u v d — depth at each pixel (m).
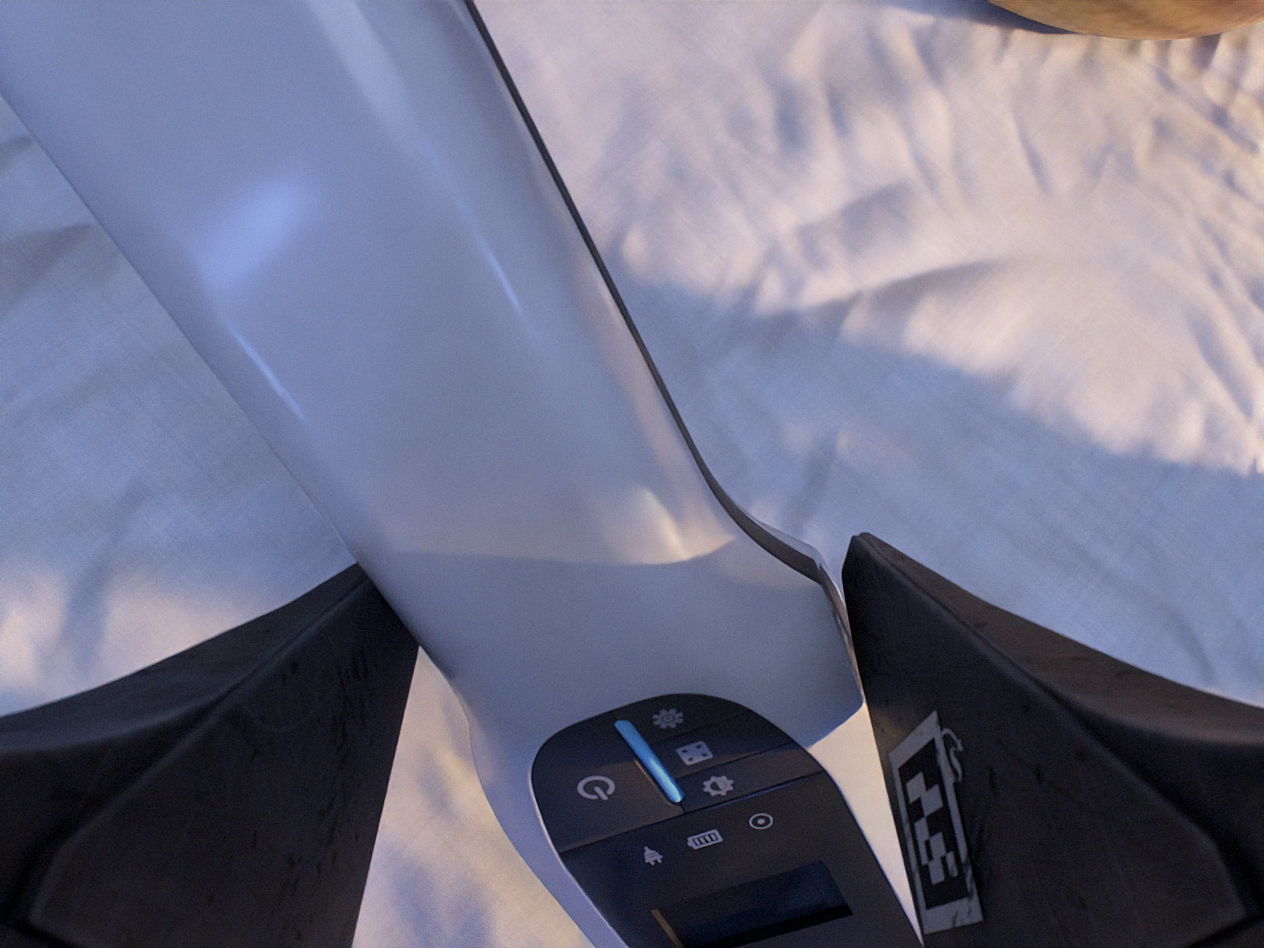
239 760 0.086
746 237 0.322
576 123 0.327
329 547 0.276
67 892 0.062
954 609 0.108
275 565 0.273
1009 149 0.344
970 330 0.321
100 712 0.077
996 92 0.351
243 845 0.088
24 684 0.257
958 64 0.353
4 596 0.263
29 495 0.271
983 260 0.330
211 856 0.082
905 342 0.317
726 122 0.334
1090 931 0.078
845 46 0.349
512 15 0.336
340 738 0.113
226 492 0.278
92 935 0.065
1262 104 0.363
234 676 0.088
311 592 0.116
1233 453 0.320
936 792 0.112
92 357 0.284
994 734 0.095
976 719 0.099
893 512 0.300
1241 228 0.346
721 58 0.341
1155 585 0.303
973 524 0.302
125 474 0.276
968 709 0.101
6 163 0.299
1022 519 0.304
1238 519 0.313
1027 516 0.305
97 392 0.282
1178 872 0.065
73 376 0.282
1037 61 0.357
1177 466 0.316
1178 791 0.066
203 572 0.270
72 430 0.278
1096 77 0.358
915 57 0.351
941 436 0.309
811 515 0.296
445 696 0.268
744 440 0.301
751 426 0.302
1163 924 0.067
